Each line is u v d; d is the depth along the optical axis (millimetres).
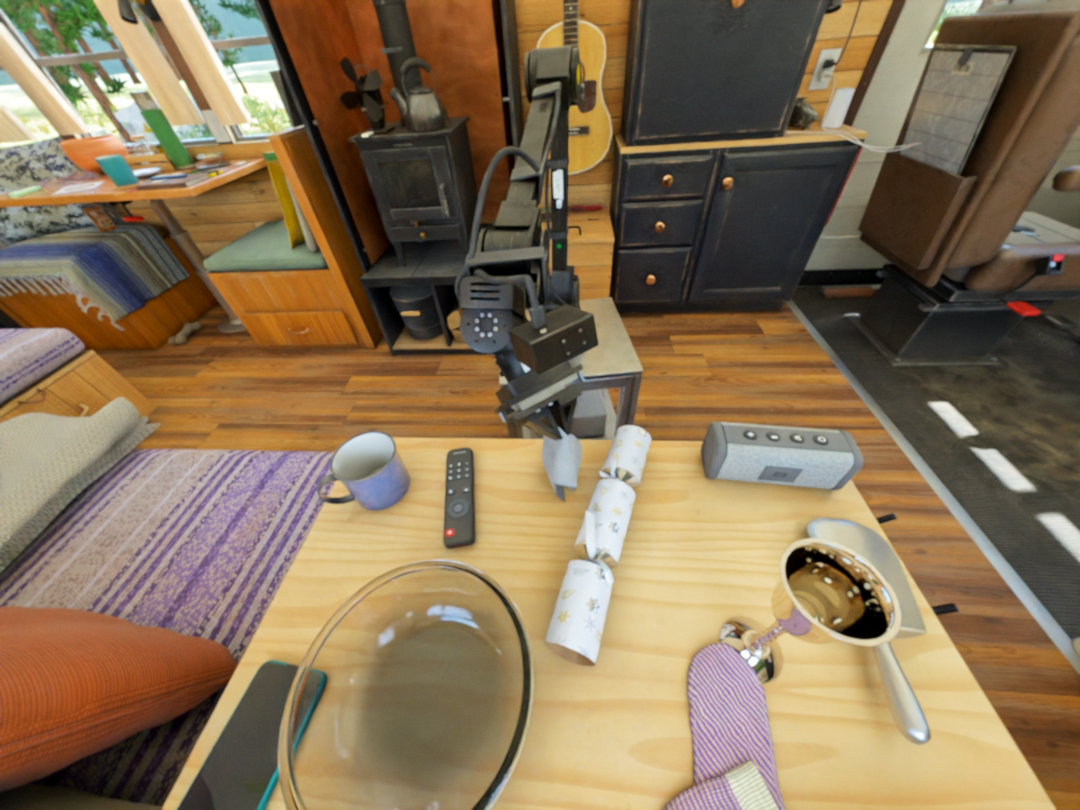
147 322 1959
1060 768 714
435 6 1357
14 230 1816
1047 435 1251
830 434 477
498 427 1441
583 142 1520
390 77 1508
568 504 512
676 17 1155
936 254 1220
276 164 1413
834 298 1932
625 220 1584
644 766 326
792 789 310
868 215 1458
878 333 1649
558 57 558
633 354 950
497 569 456
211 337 2064
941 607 448
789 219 1543
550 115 527
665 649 386
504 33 1207
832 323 1778
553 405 440
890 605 249
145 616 578
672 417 1419
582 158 1557
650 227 1597
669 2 1134
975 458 1206
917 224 1241
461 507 500
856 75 1431
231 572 621
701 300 1820
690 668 369
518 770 329
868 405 1396
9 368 1152
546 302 440
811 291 1995
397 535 496
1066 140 959
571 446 451
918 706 315
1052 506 1078
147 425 901
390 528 504
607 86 1506
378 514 521
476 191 1617
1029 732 751
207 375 1811
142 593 605
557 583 439
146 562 643
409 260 1641
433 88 1522
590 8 1356
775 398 1454
